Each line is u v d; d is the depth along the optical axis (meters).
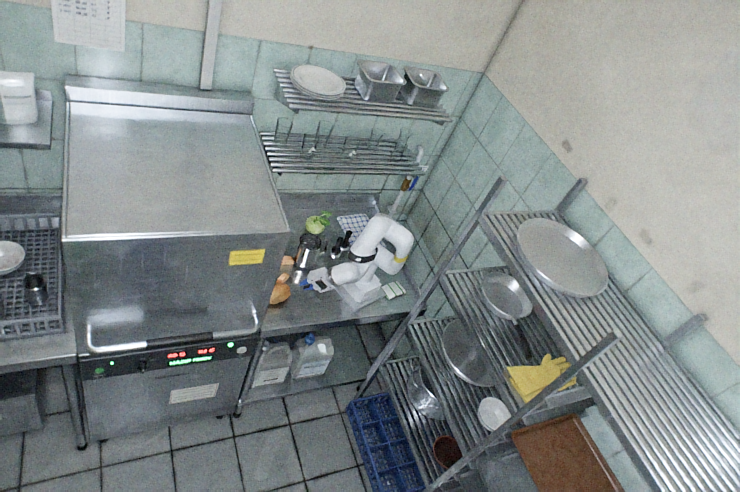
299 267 2.285
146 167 1.568
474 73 2.299
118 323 1.628
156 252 1.445
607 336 1.315
